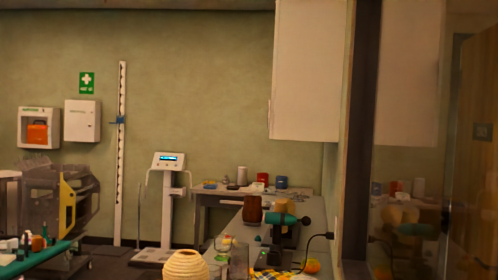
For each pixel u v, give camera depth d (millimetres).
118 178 5432
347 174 1774
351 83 1755
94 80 5441
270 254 2082
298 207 3573
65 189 3992
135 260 4845
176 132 5325
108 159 5468
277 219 2219
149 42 5316
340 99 2197
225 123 5233
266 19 5101
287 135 2244
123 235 5490
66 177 4051
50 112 5359
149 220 5432
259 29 5119
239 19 5146
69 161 5544
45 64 5524
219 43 5194
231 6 4988
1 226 4606
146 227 5442
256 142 5191
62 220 4009
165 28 5279
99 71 5426
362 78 1747
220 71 5210
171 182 5243
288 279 1869
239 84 5185
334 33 2185
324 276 2031
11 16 5560
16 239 3314
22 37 5552
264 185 5004
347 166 1772
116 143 5442
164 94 5322
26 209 4013
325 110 2210
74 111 5339
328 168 3328
